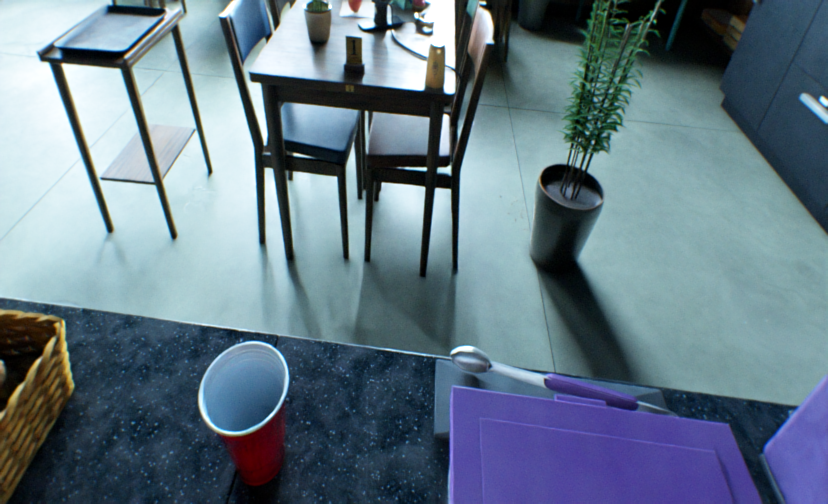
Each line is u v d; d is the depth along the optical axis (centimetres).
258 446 47.9
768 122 281.2
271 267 208.3
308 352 65.8
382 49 179.4
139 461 54.5
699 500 42.5
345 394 61.7
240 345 51.3
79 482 52.7
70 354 63.8
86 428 56.9
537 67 369.2
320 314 191.6
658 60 390.4
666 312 201.2
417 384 63.2
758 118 289.9
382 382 63.1
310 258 213.3
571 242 200.3
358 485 53.9
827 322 201.6
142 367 63.0
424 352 181.4
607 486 43.0
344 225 204.2
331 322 189.1
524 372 60.9
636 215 246.3
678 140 301.7
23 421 51.4
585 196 202.4
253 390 54.6
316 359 65.1
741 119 315.0
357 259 214.3
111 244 213.4
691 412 62.2
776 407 63.4
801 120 256.6
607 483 43.2
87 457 54.6
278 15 208.3
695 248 230.5
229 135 280.6
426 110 166.4
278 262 210.6
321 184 251.8
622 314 199.3
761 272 221.0
